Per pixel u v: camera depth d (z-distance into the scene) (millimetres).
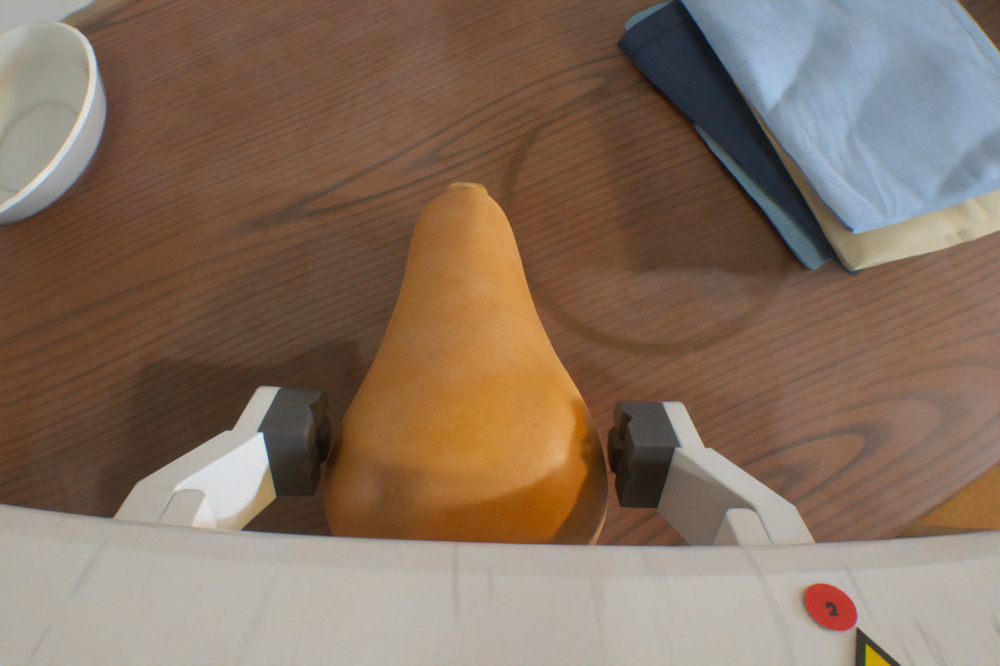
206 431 176
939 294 176
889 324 174
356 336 182
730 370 173
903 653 62
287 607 66
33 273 196
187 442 175
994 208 171
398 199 195
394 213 194
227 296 189
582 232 188
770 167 180
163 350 184
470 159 198
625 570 74
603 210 190
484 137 200
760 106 175
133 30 226
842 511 159
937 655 61
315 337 183
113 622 62
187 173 203
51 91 208
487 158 198
